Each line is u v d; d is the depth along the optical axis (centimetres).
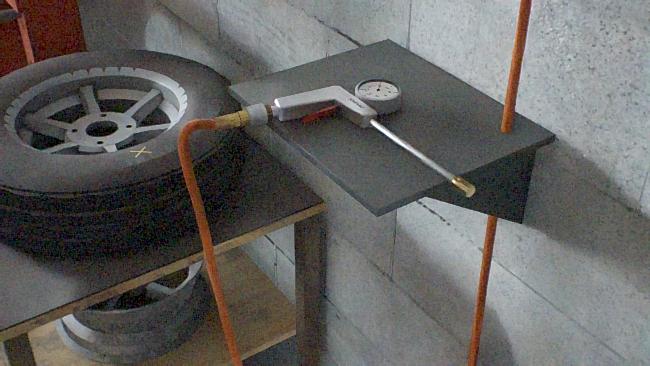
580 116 99.6
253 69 174.5
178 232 149.6
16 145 143.2
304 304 172.3
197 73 166.0
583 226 105.2
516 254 118.8
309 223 160.0
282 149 175.4
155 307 168.1
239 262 200.4
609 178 98.9
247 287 192.7
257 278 195.5
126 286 138.8
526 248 116.4
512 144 101.4
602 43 93.2
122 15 238.2
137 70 169.4
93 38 272.5
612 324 106.7
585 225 104.9
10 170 136.2
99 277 139.1
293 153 171.4
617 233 100.6
